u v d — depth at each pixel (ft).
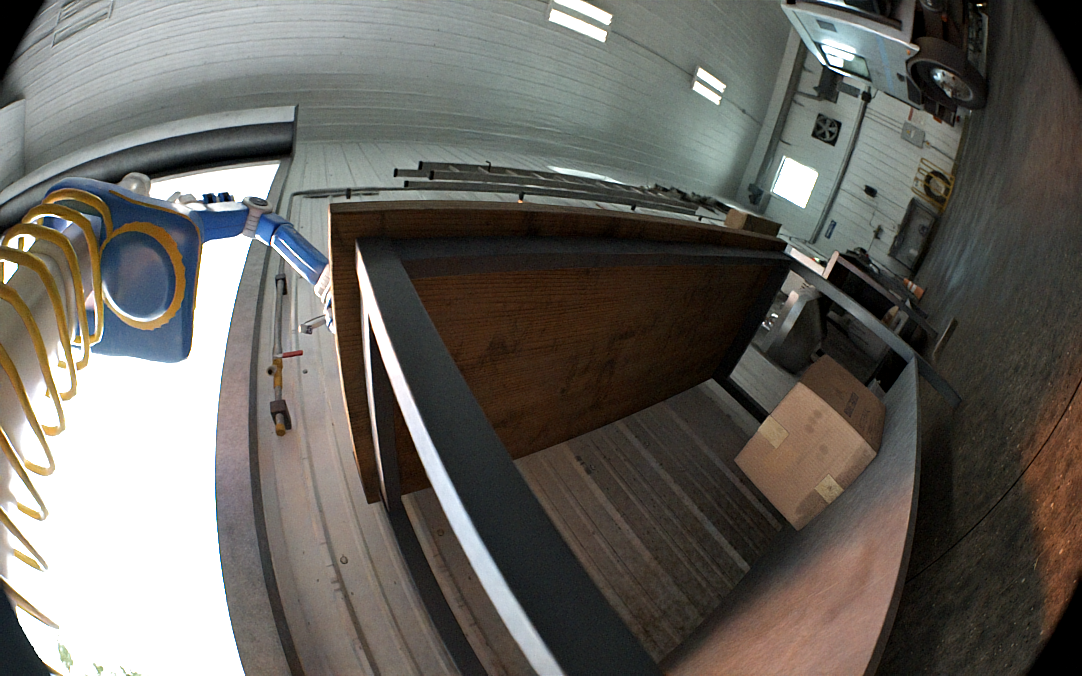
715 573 2.478
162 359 1.467
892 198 18.477
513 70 14.841
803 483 2.029
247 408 2.307
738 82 22.194
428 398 0.721
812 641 0.629
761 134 27.193
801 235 26.337
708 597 2.283
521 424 2.625
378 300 0.949
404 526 2.030
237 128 7.547
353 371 1.574
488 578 0.512
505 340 2.009
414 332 0.879
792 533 2.131
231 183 8.099
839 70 11.414
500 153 16.379
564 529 2.643
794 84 22.075
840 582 0.815
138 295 1.167
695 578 2.428
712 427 4.050
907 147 16.002
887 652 0.694
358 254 1.179
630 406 3.529
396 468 1.846
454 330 1.772
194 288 1.471
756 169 28.566
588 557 2.472
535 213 1.616
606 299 2.278
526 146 17.887
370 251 1.164
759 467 2.337
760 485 2.323
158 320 1.339
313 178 8.255
